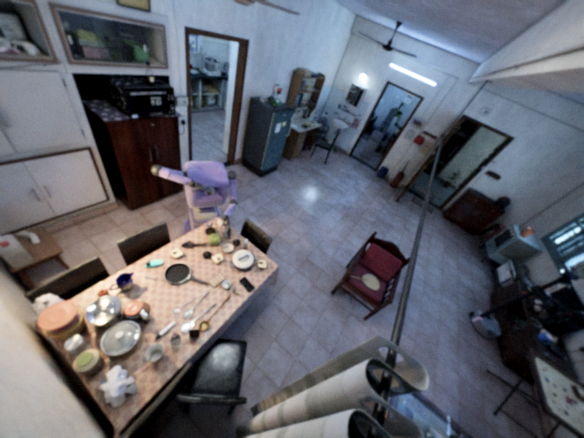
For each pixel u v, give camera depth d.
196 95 5.535
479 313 3.401
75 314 1.262
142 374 1.332
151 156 2.729
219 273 1.932
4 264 2.044
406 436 0.362
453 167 7.226
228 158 4.450
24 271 1.898
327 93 6.135
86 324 1.419
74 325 1.300
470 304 3.711
